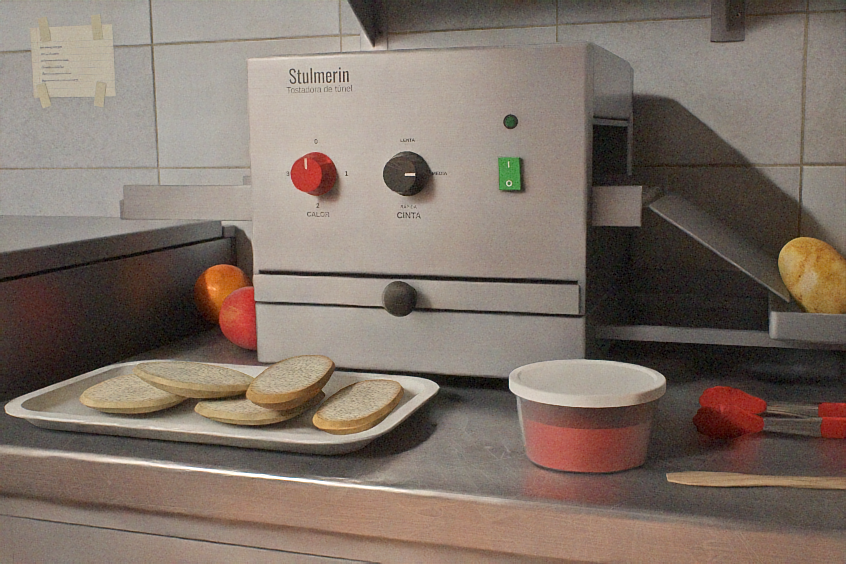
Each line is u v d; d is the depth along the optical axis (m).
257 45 1.419
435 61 0.933
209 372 0.933
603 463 0.738
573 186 0.908
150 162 1.499
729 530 0.652
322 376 0.876
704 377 1.034
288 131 0.989
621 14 1.256
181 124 1.474
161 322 1.290
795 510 0.665
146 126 1.493
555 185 0.913
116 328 1.200
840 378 1.022
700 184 1.253
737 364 1.091
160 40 1.467
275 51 1.412
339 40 1.380
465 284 0.944
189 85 1.462
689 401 0.942
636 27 1.252
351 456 0.792
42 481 0.824
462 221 0.945
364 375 0.977
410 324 0.976
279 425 0.871
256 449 0.813
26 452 0.827
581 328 0.923
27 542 0.866
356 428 0.808
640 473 0.742
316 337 1.010
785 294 0.917
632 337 0.969
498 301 0.936
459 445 0.816
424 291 0.958
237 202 1.057
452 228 0.949
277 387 0.841
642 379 0.772
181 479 0.781
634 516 0.671
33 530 0.862
